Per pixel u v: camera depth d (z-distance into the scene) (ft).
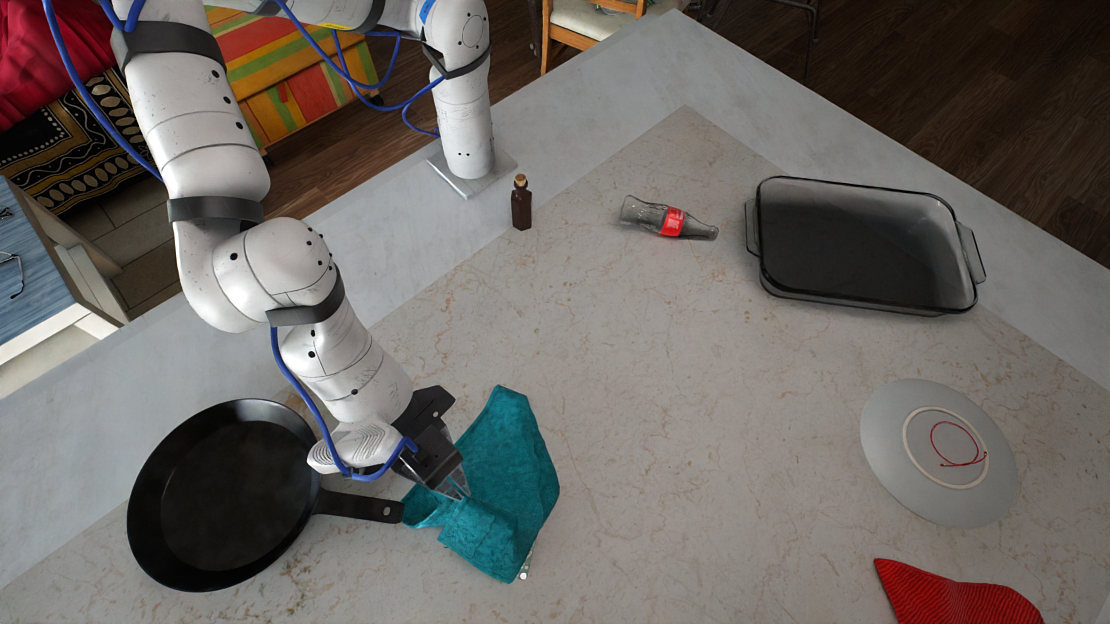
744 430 2.528
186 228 1.237
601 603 2.169
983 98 7.609
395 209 3.141
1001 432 2.532
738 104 3.633
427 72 7.657
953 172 6.905
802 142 3.470
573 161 3.351
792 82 3.753
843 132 3.521
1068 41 8.285
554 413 2.551
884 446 2.459
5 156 5.248
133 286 5.840
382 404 1.555
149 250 6.072
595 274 2.937
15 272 4.193
